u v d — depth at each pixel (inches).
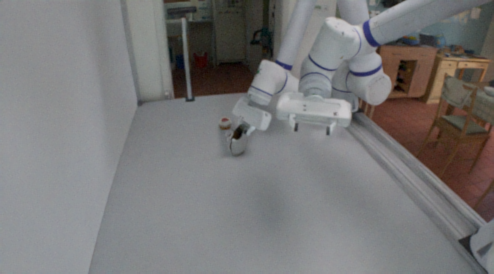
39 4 20.76
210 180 39.94
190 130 52.79
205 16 189.83
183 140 49.59
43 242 18.88
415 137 110.28
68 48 27.08
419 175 39.52
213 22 192.77
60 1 24.91
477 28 142.29
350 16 38.92
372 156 44.63
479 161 93.87
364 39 28.46
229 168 42.46
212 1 185.51
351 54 28.89
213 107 61.93
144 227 31.92
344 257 28.21
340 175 40.79
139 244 29.66
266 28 119.26
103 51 39.63
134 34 67.75
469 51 143.45
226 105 62.85
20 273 15.31
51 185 21.62
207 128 53.45
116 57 47.09
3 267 13.82
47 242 19.46
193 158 44.72
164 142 48.99
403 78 140.75
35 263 17.25
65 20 26.25
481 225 28.59
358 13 38.19
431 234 30.02
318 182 39.46
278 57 46.48
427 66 131.62
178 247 29.58
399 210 33.95
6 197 15.37
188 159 44.47
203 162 43.78
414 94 140.32
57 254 20.62
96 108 35.38
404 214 33.26
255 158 44.77
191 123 55.28
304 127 53.88
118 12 49.24
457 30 140.58
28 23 19.13
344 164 43.21
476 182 82.85
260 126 41.05
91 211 29.72
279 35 76.58
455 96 74.03
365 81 45.46
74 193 26.01
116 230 31.24
